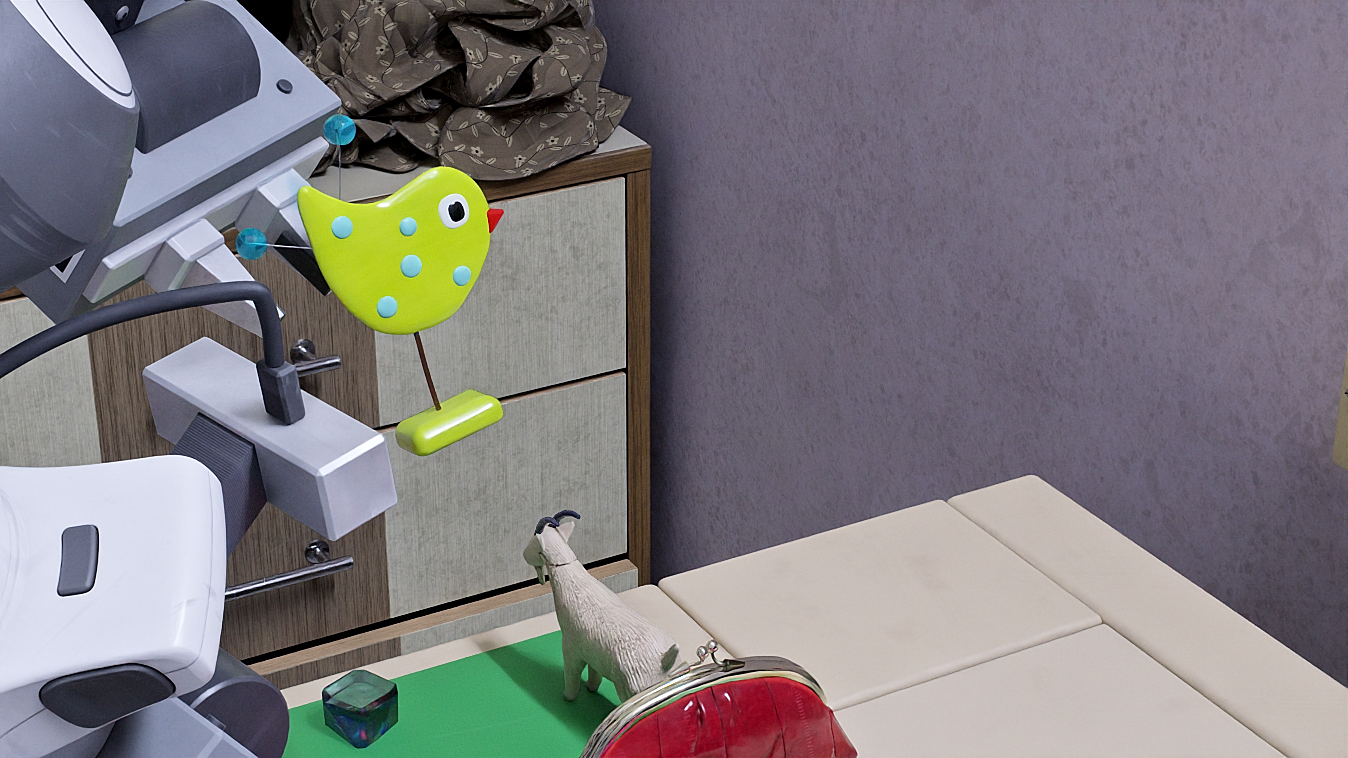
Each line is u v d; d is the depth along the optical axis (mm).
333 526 680
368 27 1726
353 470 678
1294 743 1048
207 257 834
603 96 1835
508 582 1881
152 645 607
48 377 1618
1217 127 1269
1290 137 1222
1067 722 1064
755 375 1776
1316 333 1236
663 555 1983
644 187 1801
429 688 1082
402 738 1047
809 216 1658
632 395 1872
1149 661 1108
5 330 1589
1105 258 1377
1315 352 1240
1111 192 1359
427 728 1054
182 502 633
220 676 691
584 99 1805
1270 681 1092
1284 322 1256
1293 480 1277
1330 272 1217
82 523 632
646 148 1786
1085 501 1446
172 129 829
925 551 1195
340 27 1781
